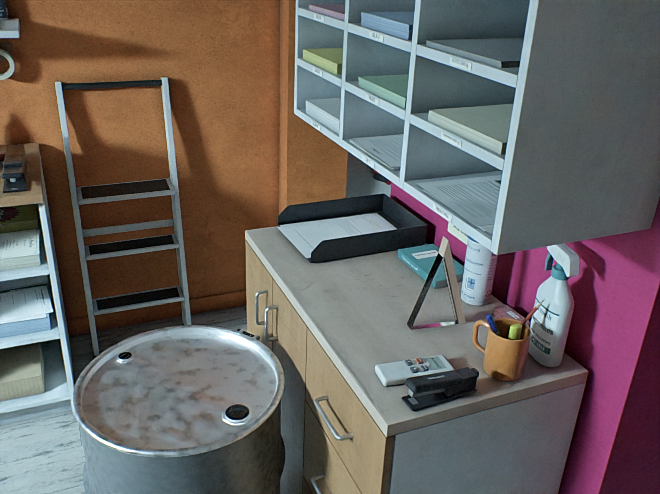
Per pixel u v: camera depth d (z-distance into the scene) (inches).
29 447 90.79
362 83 55.08
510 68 38.30
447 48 42.86
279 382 59.35
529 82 36.03
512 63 38.53
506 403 49.45
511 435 51.35
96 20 97.10
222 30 104.86
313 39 67.09
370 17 52.18
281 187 119.30
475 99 49.53
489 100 50.07
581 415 54.30
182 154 110.66
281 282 63.63
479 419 48.96
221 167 114.37
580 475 55.42
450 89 48.29
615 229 43.82
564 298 49.63
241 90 110.12
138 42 100.65
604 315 50.40
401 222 75.73
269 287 67.77
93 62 99.30
